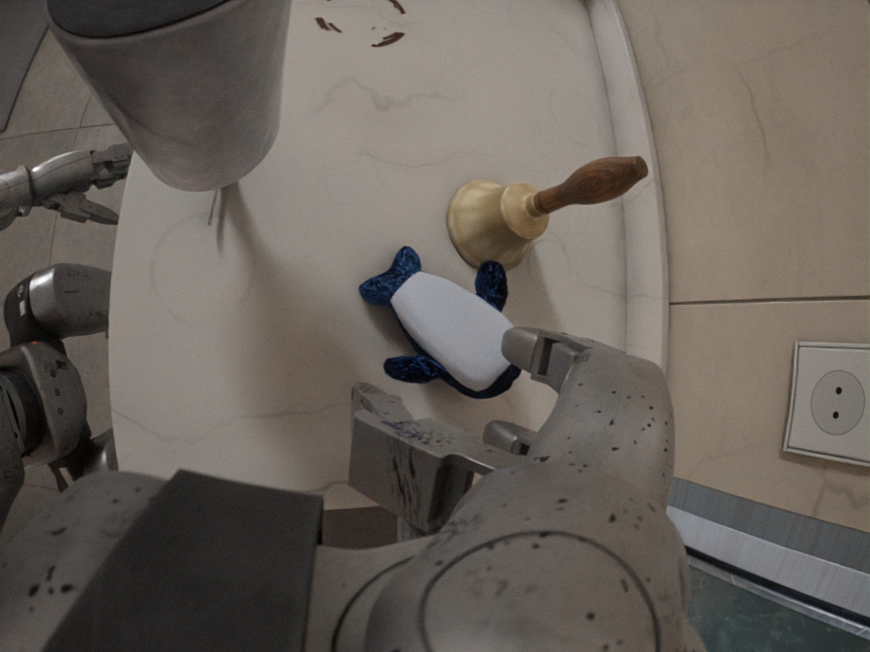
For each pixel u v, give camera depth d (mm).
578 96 362
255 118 132
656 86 326
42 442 235
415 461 101
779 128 201
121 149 287
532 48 338
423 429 114
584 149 361
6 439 159
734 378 269
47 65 626
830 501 158
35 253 711
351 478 117
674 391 335
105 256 826
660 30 297
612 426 80
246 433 244
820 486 170
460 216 292
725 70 237
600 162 184
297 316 258
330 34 256
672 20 276
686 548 305
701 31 247
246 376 245
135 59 60
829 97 145
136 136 102
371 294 261
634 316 372
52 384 256
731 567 247
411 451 102
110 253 833
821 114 157
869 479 129
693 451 303
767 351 237
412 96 287
